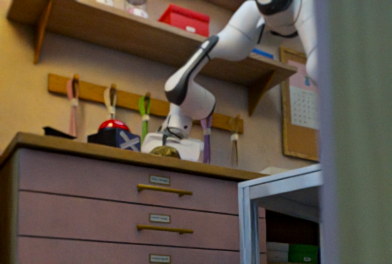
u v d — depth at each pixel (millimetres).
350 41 410
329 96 429
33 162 1378
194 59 1763
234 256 1685
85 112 1890
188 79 1763
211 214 1657
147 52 2000
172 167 1579
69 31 1853
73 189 1427
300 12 1660
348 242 400
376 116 384
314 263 1960
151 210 1545
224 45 1760
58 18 1778
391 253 367
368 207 386
